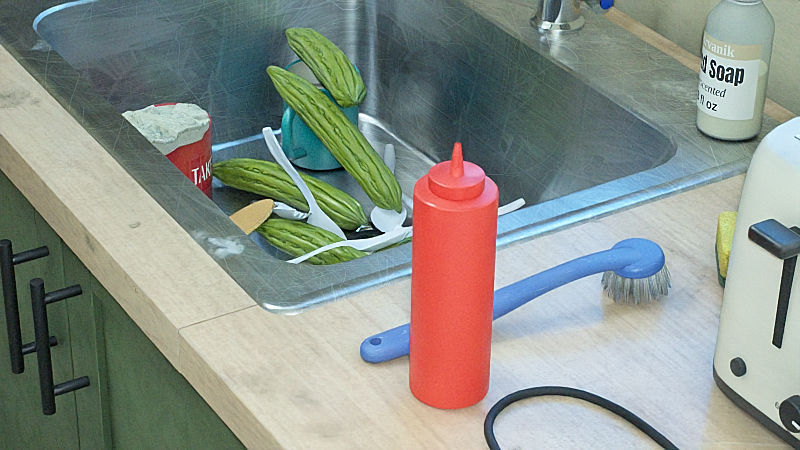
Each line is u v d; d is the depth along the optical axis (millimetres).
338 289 1394
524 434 1251
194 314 1369
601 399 1277
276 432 1249
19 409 1911
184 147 1807
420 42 1940
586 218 1492
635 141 1662
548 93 1762
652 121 1639
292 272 1416
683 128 1628
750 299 1231
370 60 2023
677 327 1365
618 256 1376
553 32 1788
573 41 1777
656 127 1634
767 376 1235
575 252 1453
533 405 1280
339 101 1831
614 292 1388
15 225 1754
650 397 1290
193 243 1455
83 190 1523
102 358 1623
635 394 1293
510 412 1272
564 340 1348
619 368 1319
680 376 1312
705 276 1426
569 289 1407
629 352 1336
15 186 1695
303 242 1734
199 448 1477
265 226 1764
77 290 1602
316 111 1866
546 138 1779
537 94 1777
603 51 1760
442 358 1251
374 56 2019
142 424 1583
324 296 1385
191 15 1910
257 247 1447
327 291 1391
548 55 1753
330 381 1300
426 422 1261
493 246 1225
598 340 1349
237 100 1981
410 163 1965
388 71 2009
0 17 1803
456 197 1198
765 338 1227
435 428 1255
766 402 1243
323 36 1922
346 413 1268
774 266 1202
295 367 1314
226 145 1991
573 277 1361
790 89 1689
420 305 1241
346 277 1412
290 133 1893
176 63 1923
